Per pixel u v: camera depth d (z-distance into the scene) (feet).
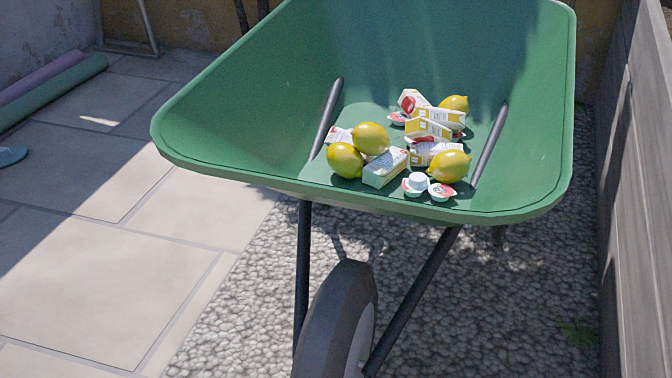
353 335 3.233
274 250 5.120
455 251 5.117
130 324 4.469
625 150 4.691
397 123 4.569
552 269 4.946
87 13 8.395
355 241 5.215
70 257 5.046
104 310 4.578
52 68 7.515
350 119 4.670
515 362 4.204
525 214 2.457
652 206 3.595
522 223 5.417
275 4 7.716
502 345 4.322
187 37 8.376
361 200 2.555
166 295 4.705
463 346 4.314
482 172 4.052
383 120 4.659
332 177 4.046
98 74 7.819
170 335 4.396
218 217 5.485
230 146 3.540
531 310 4.589
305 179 4.027
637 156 4.223
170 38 8.468
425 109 4.224
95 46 8.418
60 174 6.012
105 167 6.111
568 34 4.002
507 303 4.645
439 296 4.702
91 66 7.625
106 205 5.609
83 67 7.538
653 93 4.134
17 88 7.070
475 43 4.715
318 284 4.801
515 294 4.721
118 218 5.457
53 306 4.608
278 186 2.652
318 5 4.794
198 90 3.374
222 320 4.500
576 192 5.793
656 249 3.335
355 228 5.354
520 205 2.795
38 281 4.821
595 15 6.651
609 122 5.737
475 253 5.098
